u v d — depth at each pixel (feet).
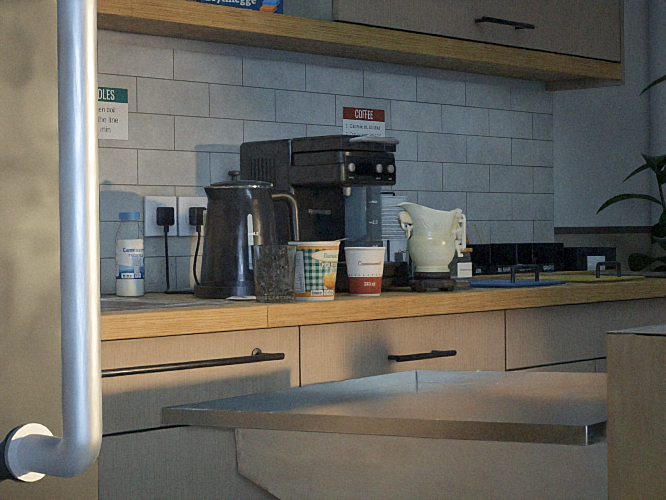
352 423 5.817
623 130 14.215
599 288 10.298
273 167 9.757
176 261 9.934
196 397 7.608
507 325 9.621
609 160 14.029
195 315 7.499
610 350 5.128
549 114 13.203
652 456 5.035
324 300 8.376
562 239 13.438
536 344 9.865
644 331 5.103
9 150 3.011
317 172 9.472
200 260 10.095
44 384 3.078
